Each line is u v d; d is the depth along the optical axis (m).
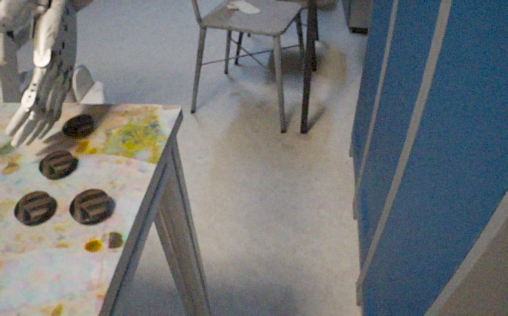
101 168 0.364
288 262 1.157
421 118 0.602
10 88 0.916
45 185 0.347
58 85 0.381
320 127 1.674
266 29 1.410
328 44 2.330
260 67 2.107
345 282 1.094
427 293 0.491
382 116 0.915
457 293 0.408
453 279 0.412
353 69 2.078
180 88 1.956
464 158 0.421
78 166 0.367
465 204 0.407
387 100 0.868
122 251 0.292
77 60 2.279
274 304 1.050
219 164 1.506
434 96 0.542
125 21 2.754
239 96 1.881
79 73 1.175
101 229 0.307
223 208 1.332
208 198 1.369
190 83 1.992
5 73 0.889
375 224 0.894
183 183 0.507
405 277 0.605
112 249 0.291
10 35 0.906
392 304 0.659
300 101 1.835
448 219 0.453
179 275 0.611
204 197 1.373
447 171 0.473
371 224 0.941
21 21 0.888
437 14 0.530
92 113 0.439
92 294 0.260
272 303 1.052
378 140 0.945
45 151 0.387
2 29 0.303
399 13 0.772
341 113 1.753
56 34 0.352
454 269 0.415
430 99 0.560
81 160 0.374
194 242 0.588
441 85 0.513
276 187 1.403
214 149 1.576
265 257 1.173
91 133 0.409
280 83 1.518
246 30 1.427
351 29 2.519
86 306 0.253
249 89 1.929
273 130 1.665
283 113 1.594
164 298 1.069
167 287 1.097
